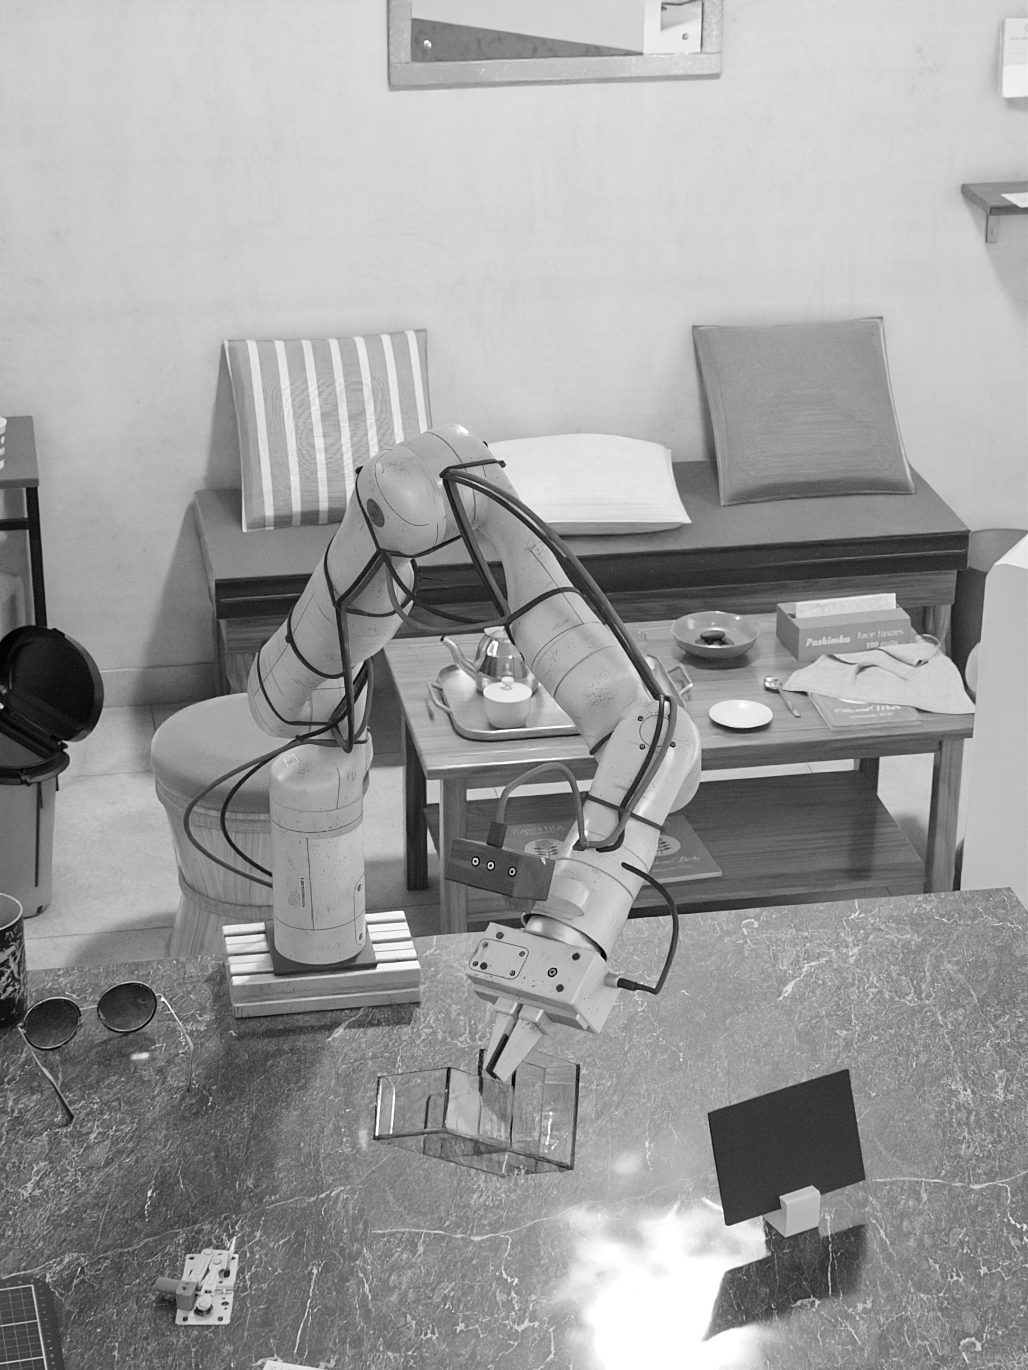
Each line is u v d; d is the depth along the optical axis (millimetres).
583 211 5322
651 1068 2740
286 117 5144
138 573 5458
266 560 5070
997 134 5412
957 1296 2415
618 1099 2690
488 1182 2564
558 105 5229
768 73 5278
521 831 4714
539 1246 2476
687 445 5561
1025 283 5552
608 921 2181
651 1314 2390
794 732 4433
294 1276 2435
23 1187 2552
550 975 2153
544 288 5371
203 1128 2641
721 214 5376
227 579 4992
